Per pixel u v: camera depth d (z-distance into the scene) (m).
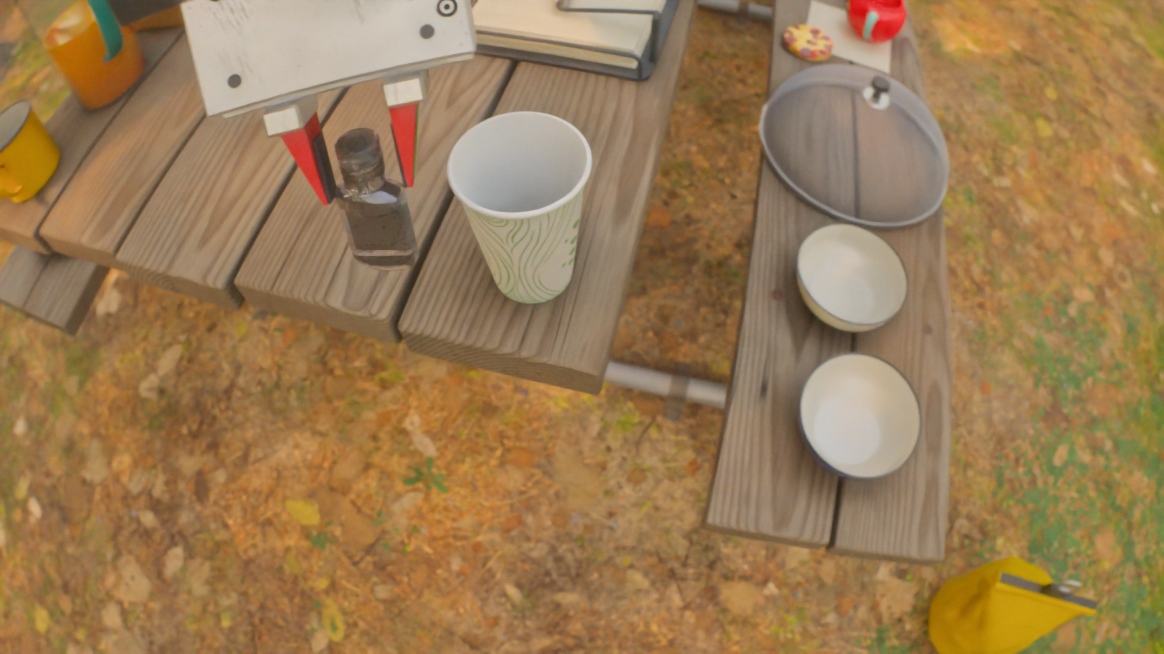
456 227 0.486
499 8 0.583
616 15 0.572
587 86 0.559
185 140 0.558
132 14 0.133
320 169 0.282
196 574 1.049
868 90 0.848
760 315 0.799
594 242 0.476
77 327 0.849
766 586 1.040
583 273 0.463
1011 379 1.208
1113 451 1.103
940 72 1.695
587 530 1.103
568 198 0.355
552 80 0.564
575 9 0.561
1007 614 0.767
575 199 0.369
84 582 1.018
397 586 1.055
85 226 0.508
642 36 0.560
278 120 0.258
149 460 1.161
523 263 0.401
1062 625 0.933
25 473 1.128
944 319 0.789
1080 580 0.974
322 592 1.045
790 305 0.805
